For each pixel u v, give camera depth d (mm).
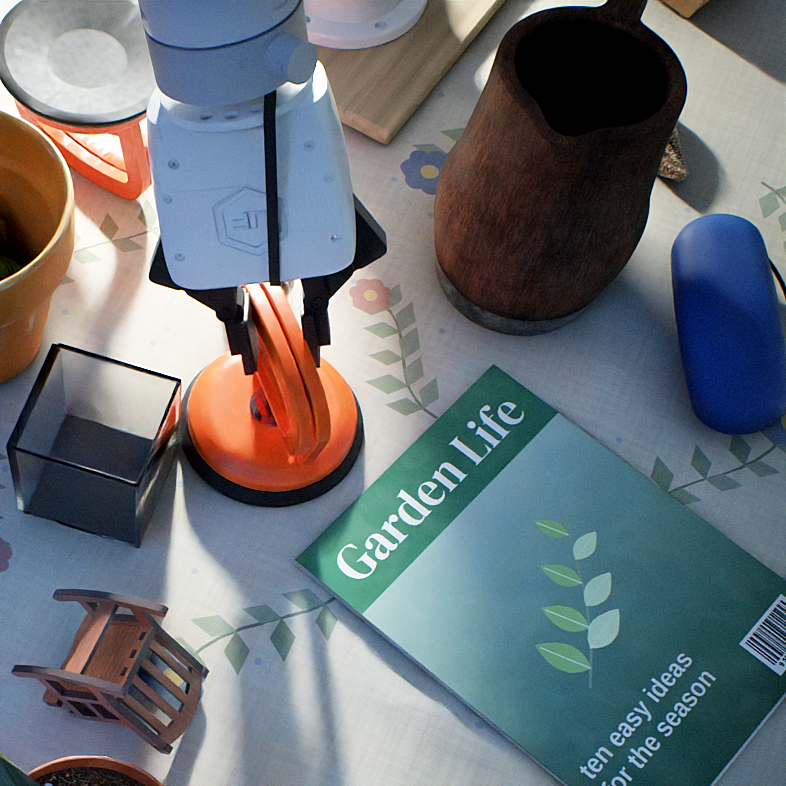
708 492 839
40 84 826
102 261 894
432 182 926
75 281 888
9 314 750
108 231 904
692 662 787
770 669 786
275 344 753
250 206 673
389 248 905
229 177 660
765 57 981
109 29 851
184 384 858
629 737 768
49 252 736
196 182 664
